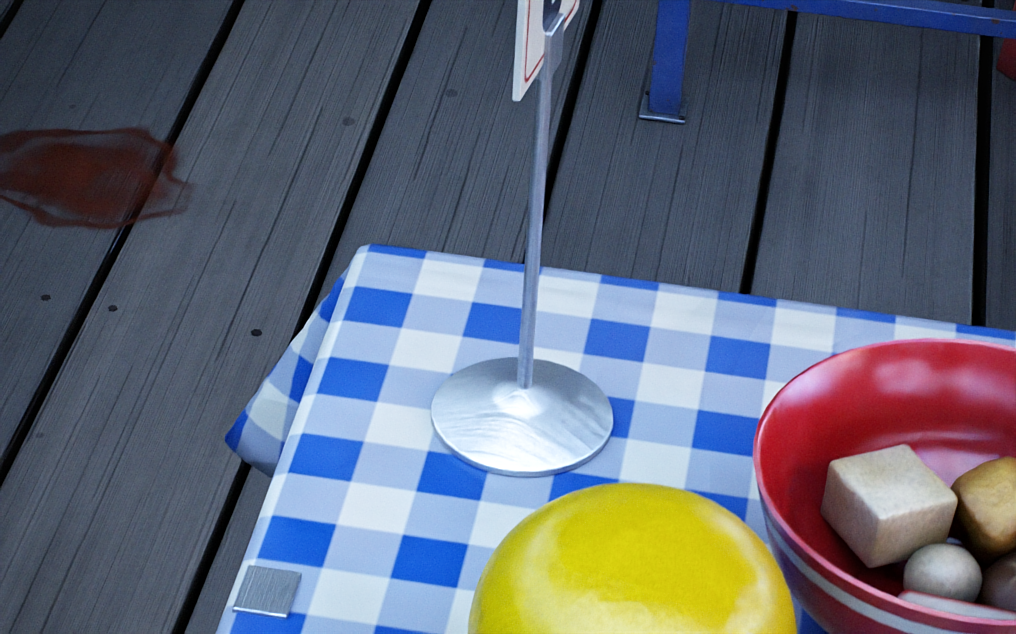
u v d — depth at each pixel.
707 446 1.070
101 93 2.640
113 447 2.217
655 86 2.639
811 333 1.133
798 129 2.659
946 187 2.591
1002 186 2.597
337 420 1.070
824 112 2.687
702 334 1.128
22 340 2.321
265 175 2.546
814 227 2.525
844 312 1.145
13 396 2.260
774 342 1.127
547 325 1.127
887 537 0.976
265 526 1.018
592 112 2.662
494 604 0.884
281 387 1.238
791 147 2.633
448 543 1.015
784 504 0.991
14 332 2.329
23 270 2.402
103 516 2.148
